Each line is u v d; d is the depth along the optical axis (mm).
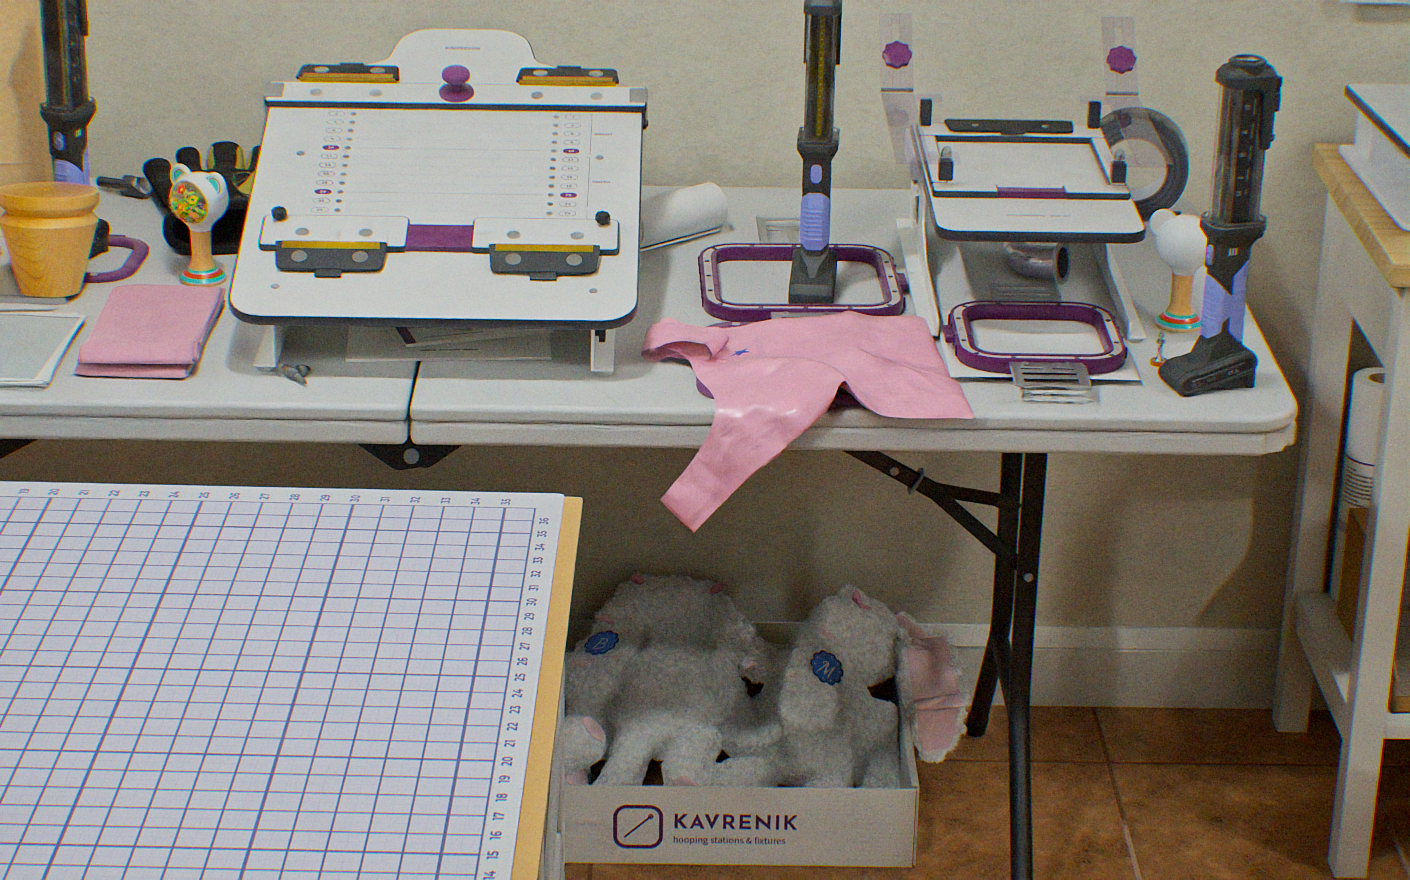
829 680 3654
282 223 3110
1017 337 3154
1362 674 3459
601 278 3055
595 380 3039
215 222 3478
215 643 2211
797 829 3552
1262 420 2978
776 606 3924
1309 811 3716
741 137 3669
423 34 3430
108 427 2978
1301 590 3826
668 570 3903
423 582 2314
